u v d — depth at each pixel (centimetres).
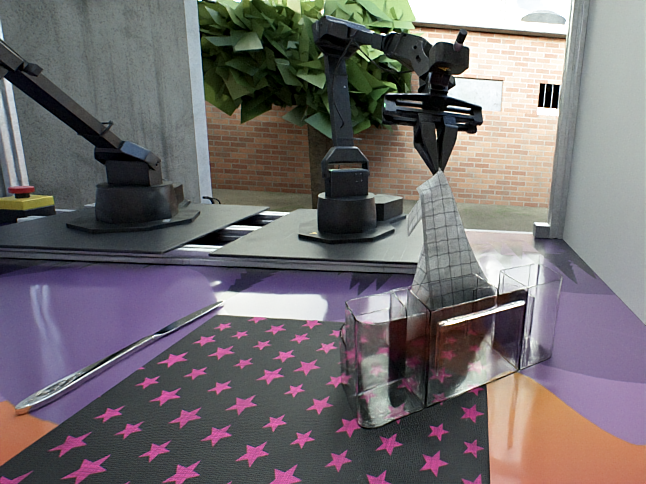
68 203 198.0
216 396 36.9
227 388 38.1
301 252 68.6
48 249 63.2
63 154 194.1
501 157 590.5
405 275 70.4
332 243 74.2
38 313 49.5
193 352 43.4
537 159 593.5
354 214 78.8
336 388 39.2
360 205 79.4
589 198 84.1
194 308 53.5
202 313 51.4
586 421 37.2
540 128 584.0
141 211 76.6
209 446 31.3
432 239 49.7
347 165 583.1
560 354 48.3
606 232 73.9
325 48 78.6
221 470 29.3
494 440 34.2
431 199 49.5
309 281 65.0
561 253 90.1
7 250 66.2
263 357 43.4
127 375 39.2
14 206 84.1
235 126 564.6
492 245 92.7
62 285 57.5
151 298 55.5
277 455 30.9
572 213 95.5
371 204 82.4
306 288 62.2
